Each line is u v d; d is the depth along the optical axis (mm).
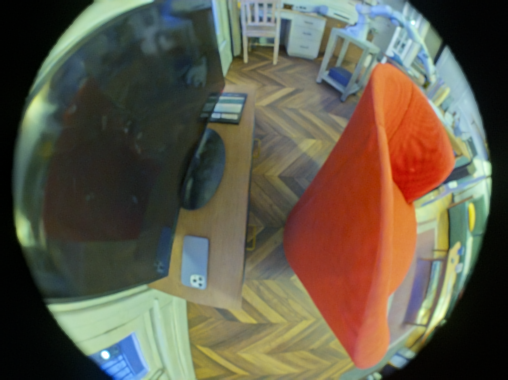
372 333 54
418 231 769
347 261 121
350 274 109
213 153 505
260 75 1392
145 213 241
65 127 60
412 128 271
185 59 245
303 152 1049
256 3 718
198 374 413
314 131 1115
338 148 233
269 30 1102
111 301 211
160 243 294
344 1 647
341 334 99
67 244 66
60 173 64
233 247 415
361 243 103
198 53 282
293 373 428
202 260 391
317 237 232
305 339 587
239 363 511
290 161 1025
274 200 937
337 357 449
